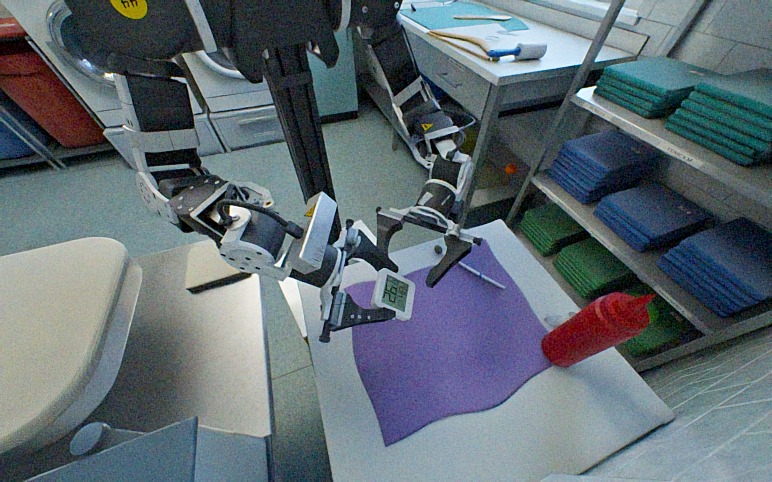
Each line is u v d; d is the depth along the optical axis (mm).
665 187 1020
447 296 527
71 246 428
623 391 423
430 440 382
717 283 755
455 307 512
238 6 320
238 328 521
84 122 1924
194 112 1948
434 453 373
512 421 397
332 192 621
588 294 1168
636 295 1083
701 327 769
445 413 402
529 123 1616
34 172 2014
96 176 1986
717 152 687
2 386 300
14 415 283
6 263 407
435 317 499
